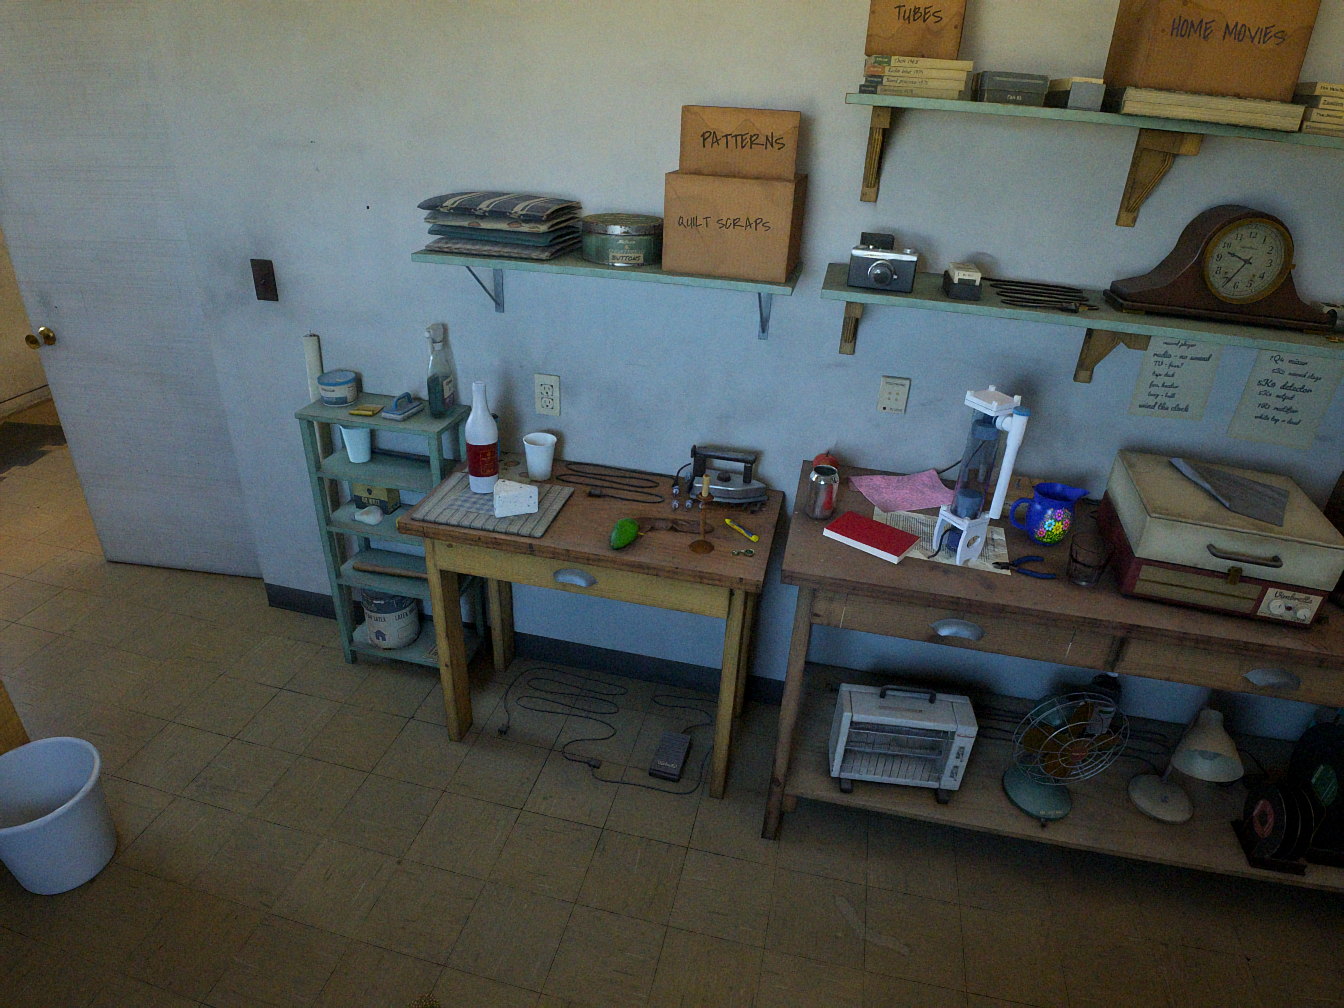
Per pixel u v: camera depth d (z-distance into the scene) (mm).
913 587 1567
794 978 1706
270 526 2658
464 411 2215
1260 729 2148
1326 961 1742
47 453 3864
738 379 2040
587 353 2103
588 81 1792
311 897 1821
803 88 1699
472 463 1984
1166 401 1816
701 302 1971
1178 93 1291
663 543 1872
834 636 2333
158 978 1617
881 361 1934
